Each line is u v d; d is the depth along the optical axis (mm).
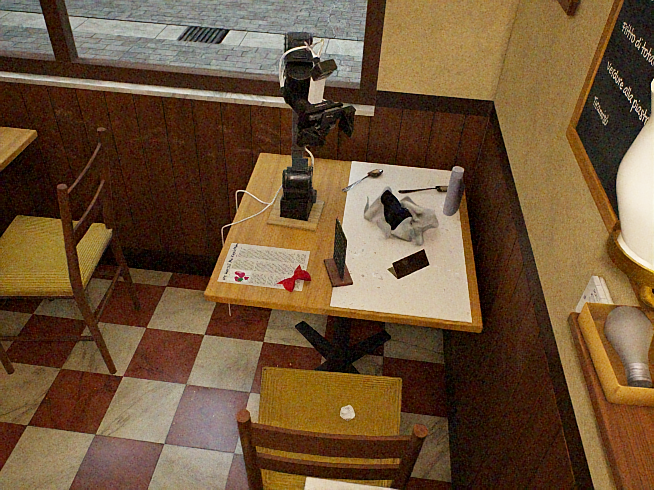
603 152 926
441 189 1918
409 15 1744
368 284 1548
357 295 1514
